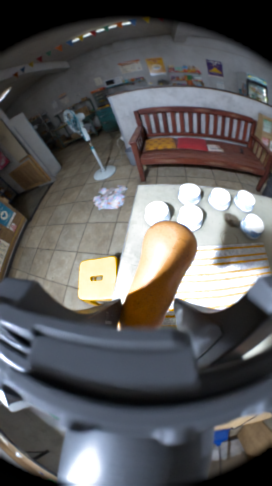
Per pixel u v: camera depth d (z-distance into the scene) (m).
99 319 0.079
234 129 0.989
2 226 1.624
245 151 1.060
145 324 0.115
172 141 1.323
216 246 0.436
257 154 1.017
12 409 0.235
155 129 1.434
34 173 2.181
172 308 0.404
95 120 2.987
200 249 0.449
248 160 0.990
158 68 1.101
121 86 1.808
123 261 0.516
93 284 0.834
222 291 0.376
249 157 1.005
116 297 0.470
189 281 0.421
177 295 0.415
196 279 0.416
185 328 0.089
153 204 0.523
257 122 0.667
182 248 0.115
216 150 1.157
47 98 1.901
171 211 0.544
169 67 0.949
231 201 0.485
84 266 0.901
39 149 1.966
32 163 1.923
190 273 0.430
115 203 1.606
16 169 2.005
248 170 1.020
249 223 0.384
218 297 0.373
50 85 1.441
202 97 0.754
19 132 1.359
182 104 0.953
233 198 0.488
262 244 0.377
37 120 2.663
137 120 1.287
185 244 0.116
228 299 0.359
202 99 0.782
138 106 1.119
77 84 1.637
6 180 2.391
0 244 1.625
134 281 0.133
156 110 1.096
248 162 0.979
